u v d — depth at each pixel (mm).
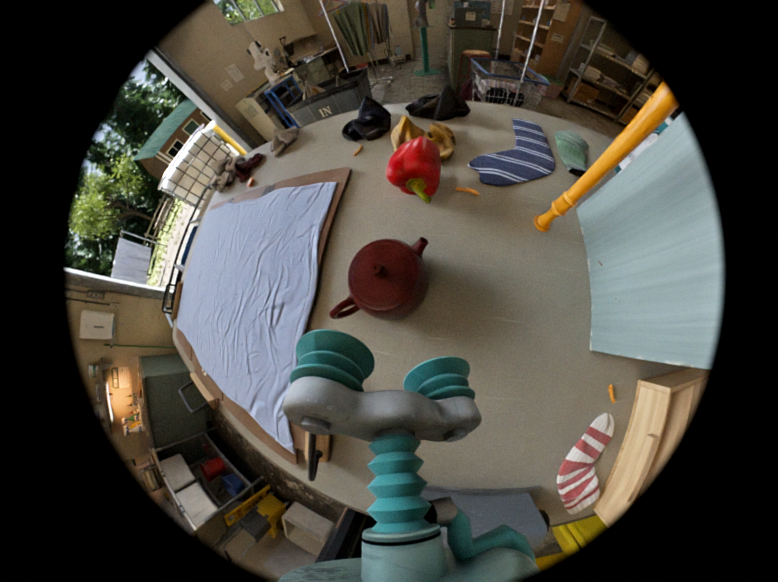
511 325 166
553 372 137
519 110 249
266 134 1932
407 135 232
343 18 746
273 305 230
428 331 185
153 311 883
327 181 272
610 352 96
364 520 245
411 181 190
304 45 1681
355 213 248
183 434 682
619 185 89
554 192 189
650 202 55
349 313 195
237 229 315
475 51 914
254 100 1282
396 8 1231
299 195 279
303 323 210
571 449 93
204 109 958
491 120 252
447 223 213
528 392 139
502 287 179
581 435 96
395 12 1324
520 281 175
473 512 80
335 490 140
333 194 256
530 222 188
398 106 321
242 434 191
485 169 217
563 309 152
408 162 169
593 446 79
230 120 1307
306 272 229
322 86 1131
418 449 147
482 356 165
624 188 83
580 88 920
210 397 213
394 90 1906
